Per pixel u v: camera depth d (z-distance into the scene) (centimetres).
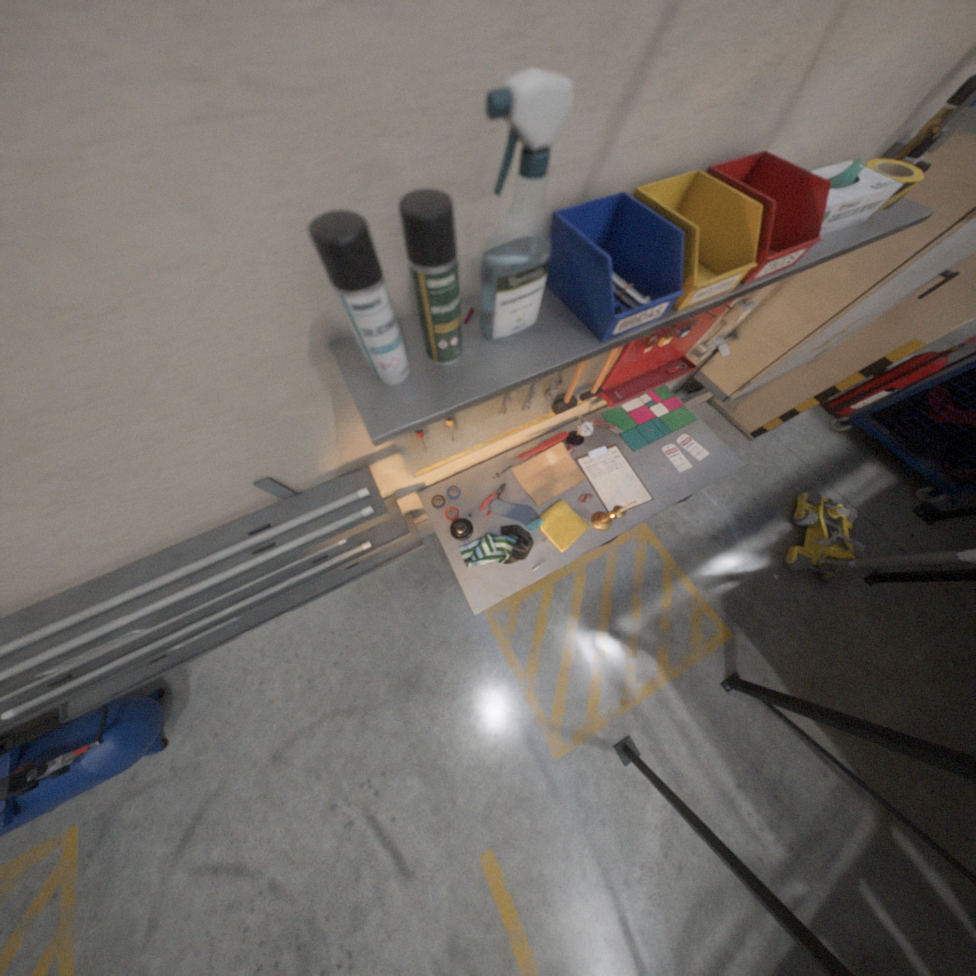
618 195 48.9
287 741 159.3
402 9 26.2
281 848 142.5
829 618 183.2
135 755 136.0
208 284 36.2
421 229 29.8
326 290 42.8
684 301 50.7
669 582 192.4
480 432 101.4
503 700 166.5
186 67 23.9
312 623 183.2
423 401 44.5
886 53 51.6
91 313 33.6
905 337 149.3
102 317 34.3
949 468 197.5
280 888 137.1
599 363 98.4
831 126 59.9
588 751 157.1
